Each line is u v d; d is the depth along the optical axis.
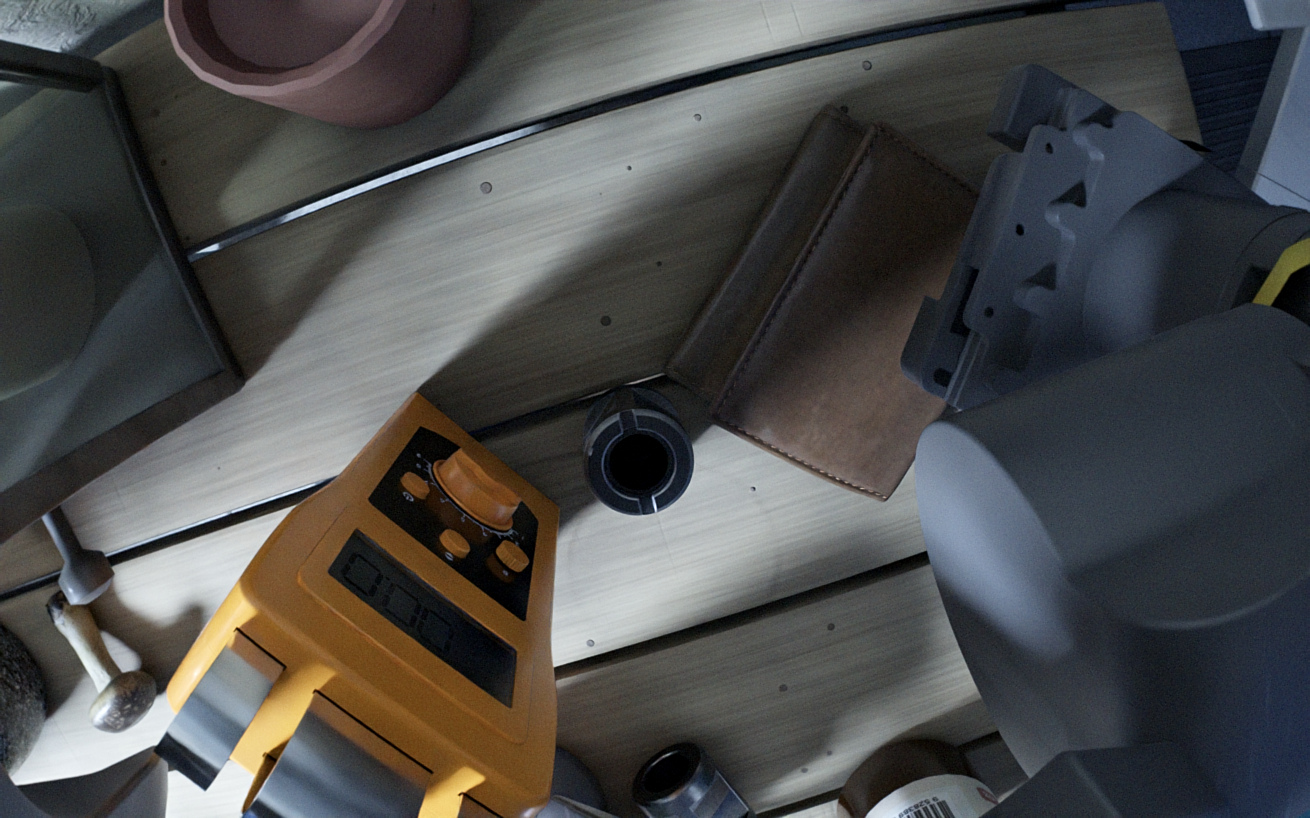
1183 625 0.071
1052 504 0.091
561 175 0.275
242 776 0.320
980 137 0.282
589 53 0.266
